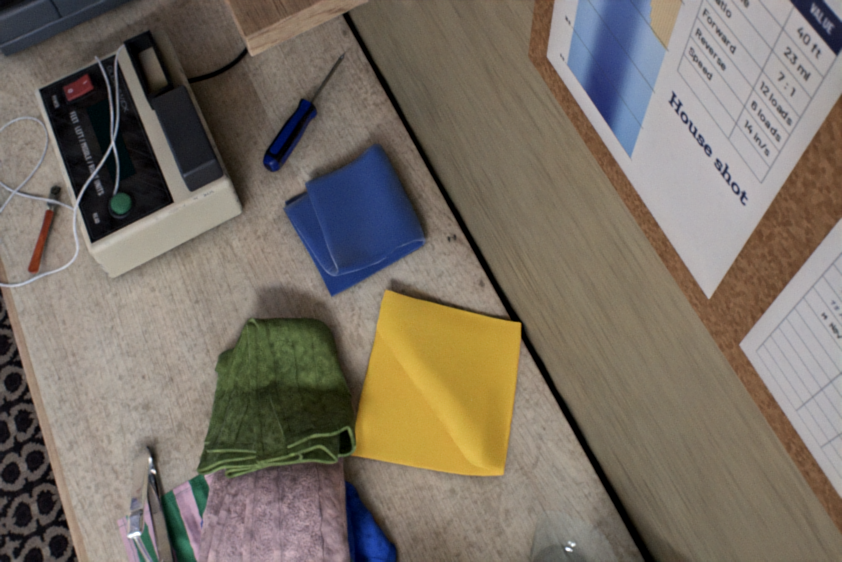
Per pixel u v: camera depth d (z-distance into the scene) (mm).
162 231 1089
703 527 777
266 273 1122
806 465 535
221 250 1138
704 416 675
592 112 616
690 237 555
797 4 376
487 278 1106
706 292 565
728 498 697
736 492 677
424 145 1194
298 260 1127
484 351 1054
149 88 1146
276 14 654
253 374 1034
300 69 1254
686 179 529
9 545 1879
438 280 1107
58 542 1878
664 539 900
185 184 1082
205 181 1070
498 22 745
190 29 1293
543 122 741
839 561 566
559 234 820
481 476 1003
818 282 444
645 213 604
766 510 639
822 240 428
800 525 597
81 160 1103
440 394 1017
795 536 611
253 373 1034
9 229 1165
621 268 711
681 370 681
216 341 1086
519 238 949
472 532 977
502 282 1098
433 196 1158
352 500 979
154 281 1124
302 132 1193
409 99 1166
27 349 1092
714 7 432
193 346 1084
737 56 431
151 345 1087
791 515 604
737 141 461
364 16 1217
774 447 586
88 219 1067
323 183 1147
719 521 735
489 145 913
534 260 930
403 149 1191
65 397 1063
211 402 1053
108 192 1082
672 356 686
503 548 969
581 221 752
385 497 997
